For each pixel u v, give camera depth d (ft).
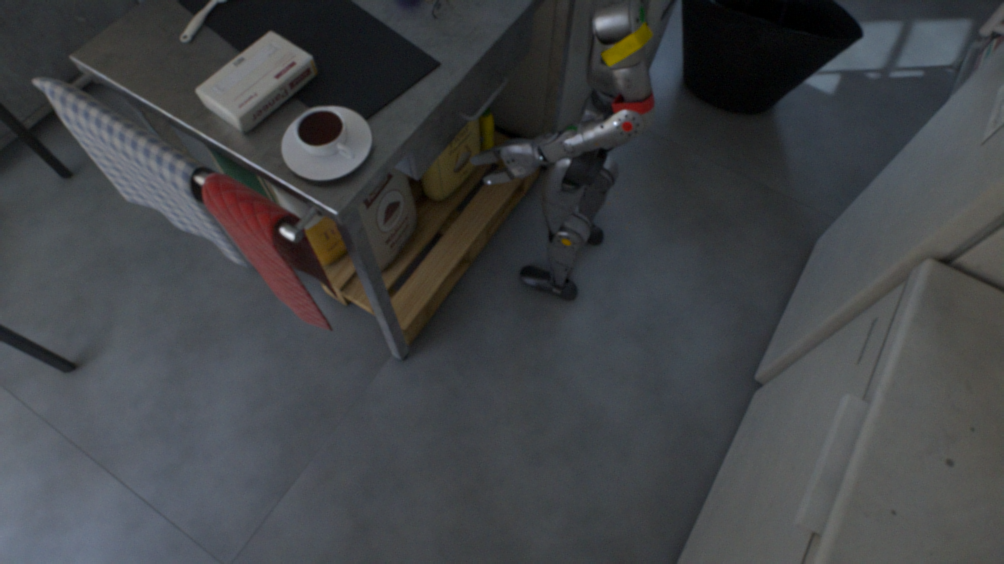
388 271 6.183
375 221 5.518
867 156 7.489
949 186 3.717
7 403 5.918
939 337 3.365
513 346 6.273
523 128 7.207
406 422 5.895
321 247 5.838
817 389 4.226
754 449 4.886
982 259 3.481
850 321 4.369
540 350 6.257
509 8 4.242
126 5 7.411
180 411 5.909
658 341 6.324
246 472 5.658
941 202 3.697
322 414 5.918
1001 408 3.186
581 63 6.362
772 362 5.611
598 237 6.732
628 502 5.591
